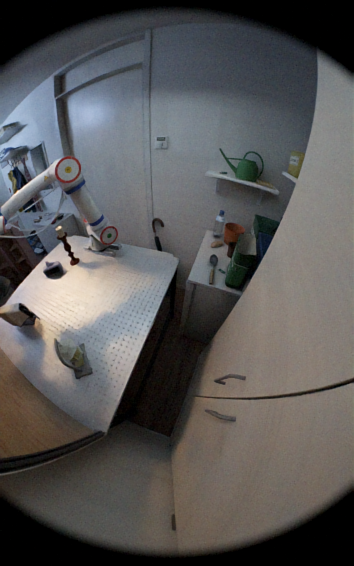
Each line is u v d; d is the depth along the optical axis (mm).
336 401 61
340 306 103
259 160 673
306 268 188
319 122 101
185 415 733
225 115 537
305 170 193
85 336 641
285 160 598
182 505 115
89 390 488
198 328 1204
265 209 885
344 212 104
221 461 164
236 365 366
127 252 1027
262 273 397
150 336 1462
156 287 841
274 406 145
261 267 418
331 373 84
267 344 249
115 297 791
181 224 1232
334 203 122
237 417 222
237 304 594
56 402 425
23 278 1431
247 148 648
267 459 87
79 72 340
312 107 259
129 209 1375
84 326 673
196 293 882
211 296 854
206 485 133
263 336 279
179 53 240
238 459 131
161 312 1639
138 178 1109
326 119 79
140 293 812
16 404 223
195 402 652
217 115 552
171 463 440
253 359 283
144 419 964
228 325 633
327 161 119
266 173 713
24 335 595
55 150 936
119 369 560
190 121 627
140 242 1655
